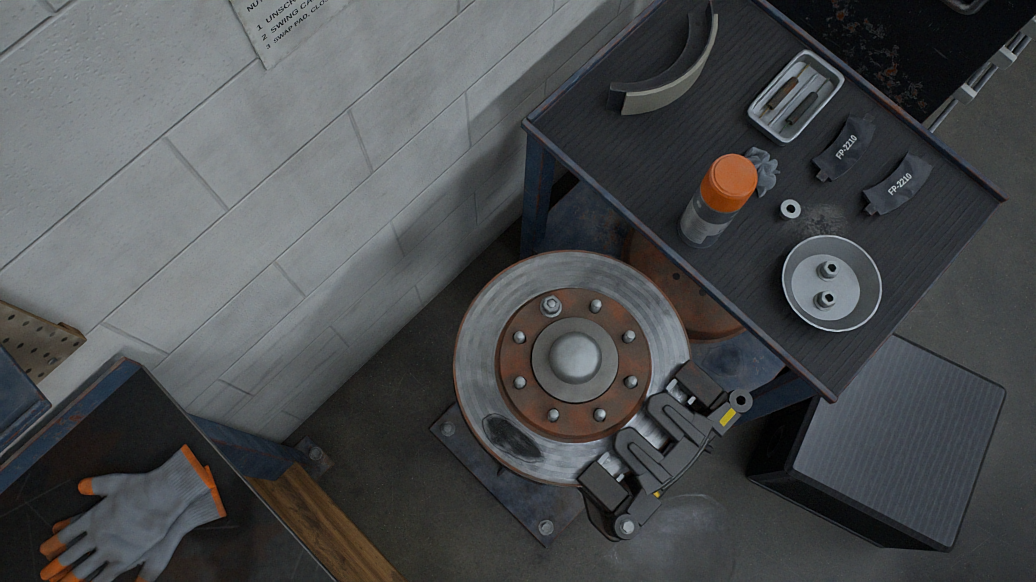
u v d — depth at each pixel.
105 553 0.962
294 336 1.469
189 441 1.023
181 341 1.141
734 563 1.847
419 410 1.935
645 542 1.858
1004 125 2.172
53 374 0.948
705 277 1.198
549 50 1.407
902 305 1.190
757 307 1.186
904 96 1.561
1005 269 2.056
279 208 1.081
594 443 1.085
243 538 0.991
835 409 1.644
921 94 1.526
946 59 1.421
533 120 1.258
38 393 0.775
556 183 2.104
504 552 1.848
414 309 1.954
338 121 1.034
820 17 1.565
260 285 1.207
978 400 1.653
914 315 2.018
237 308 1.203
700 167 1.247
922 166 1.235
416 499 1.878
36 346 0.847
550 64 1.460
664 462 1.038
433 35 1.060
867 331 1.179
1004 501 1.893
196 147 0.847
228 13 0.739
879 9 1.446
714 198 1.044
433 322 1.996
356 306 1.612
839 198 1.237
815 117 1.275
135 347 1.053
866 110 1.280
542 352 1.084
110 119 0.721
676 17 1.323
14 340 0.810
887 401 1.650
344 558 1.626
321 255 1.299
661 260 1.654
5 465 0.963
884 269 1.205
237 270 1.117
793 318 1.183
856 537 1.866
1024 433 1.939
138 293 0.965
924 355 1.678
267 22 0.780
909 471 1.611
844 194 1.238
